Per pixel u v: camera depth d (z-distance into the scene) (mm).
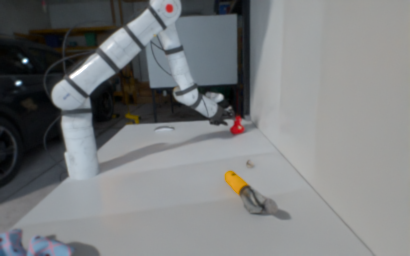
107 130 4402
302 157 773
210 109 1046
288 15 824
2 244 465
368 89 456
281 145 969
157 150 1079
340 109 550
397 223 405
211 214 610
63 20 7737
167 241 525
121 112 6029
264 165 876
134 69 8155
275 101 1015
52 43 7303
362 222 495
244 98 1510
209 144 1124
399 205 399
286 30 850
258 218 587
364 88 467
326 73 601
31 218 629
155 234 548
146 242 525
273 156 952
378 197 446
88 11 7675
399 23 379
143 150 1087
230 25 3396
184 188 742
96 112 4660
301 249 486
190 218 598
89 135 823
